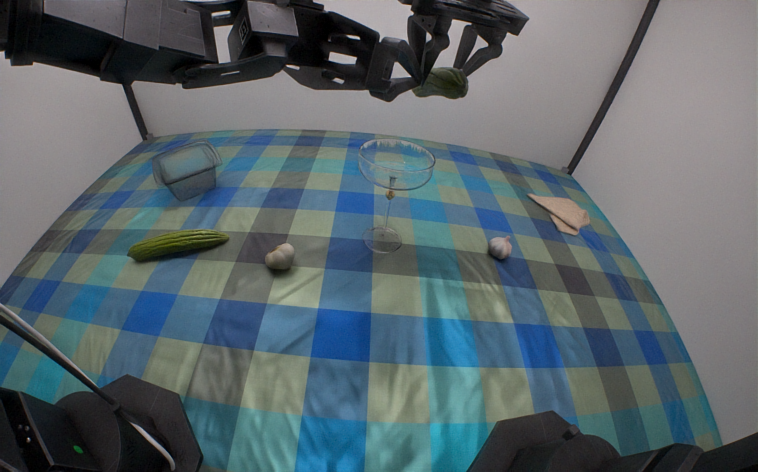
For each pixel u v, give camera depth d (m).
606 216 0.614
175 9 0.100
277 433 0.277
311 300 0.386
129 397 0.271
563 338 0.368
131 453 0.190
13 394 0.137
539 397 0.312
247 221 0.483
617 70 0.462
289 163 0.620
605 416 0.291
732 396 0.240
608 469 0.172
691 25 0.222
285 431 0.280
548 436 0.272
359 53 0.150
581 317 0.395
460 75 0.209
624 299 0.428
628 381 0.323
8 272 0.368
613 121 0.539
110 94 0.548
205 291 0.384
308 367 0.327
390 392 0.314
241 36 0.132
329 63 0.173
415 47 0.228
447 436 0.284
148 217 0.486
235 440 0.268
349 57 0.581
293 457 0.263
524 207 0.580
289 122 0.741
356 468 0.261
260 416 0.287
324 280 0.409
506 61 0.535
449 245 0.473
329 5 0.473
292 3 0.133
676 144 0.362
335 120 0.733
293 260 0.430
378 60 0.149
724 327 0.278
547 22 0.427
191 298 0.375
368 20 0.500
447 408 0.304
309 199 0.530
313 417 0.291
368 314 0.378
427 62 0.229
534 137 0.695
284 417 0.289
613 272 0.474
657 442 0.259
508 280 0.433
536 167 0.743
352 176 0.593
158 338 0.332
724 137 0.245
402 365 0.335
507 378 0.328
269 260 0.384
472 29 0.221
